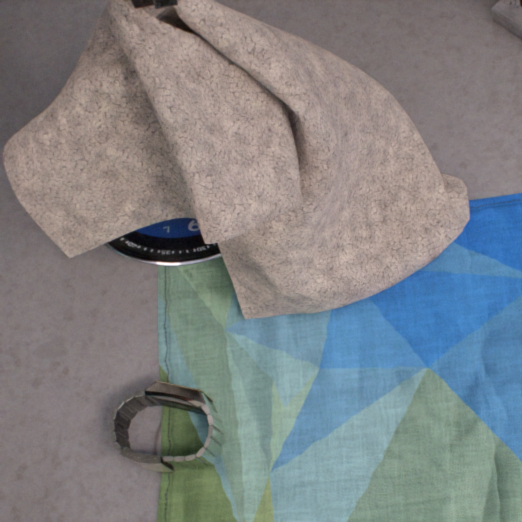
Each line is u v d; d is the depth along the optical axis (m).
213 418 0.665
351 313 0.697
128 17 0.539
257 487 0.665
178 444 0.688
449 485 0.640
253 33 0.570
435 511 0.636
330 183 0.613
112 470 0.692
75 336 0.736
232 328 0.711
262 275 0.660
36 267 0.764
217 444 0.669
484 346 0.668
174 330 0.720
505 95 0.734
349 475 0.656
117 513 0.680
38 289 0.757
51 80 0.826
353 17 0.787
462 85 0.745
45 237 0.772
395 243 0.687
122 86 0.596
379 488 0.649
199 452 0.657
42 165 0.618
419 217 0.689
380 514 0.643
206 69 0.571
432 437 0.654
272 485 0.664
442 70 0.753
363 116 0.656
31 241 0.774
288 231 0.627
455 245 0.699
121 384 0.714
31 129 0.620
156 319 0.727
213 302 0.722
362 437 0.663
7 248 0.776
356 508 0.647
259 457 0.672
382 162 0.687
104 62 0.600
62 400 0.719
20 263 0.768
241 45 0.565
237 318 0.713
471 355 0.668
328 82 0.621
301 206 0.616
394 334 0.685
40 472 0.703
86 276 0.752
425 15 0.774
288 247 0.637
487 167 0.716
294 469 0.665
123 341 0.726
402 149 0.694
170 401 0.678
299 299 0.673
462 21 0.765
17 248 0.774
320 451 0.666
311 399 0.680
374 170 0.685
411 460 0.651
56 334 0.740
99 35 0.615
